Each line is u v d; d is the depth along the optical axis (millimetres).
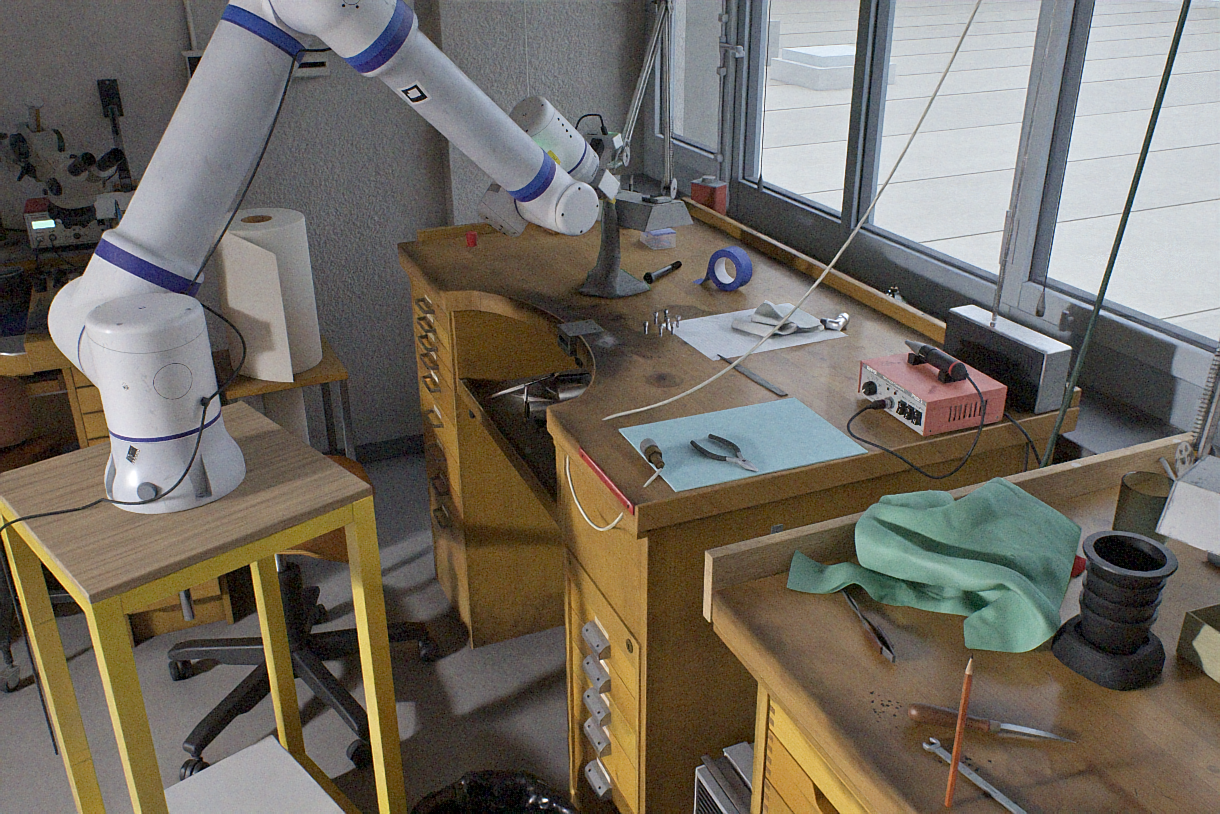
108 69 2970
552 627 2866
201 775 2048
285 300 2690
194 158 1658
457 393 2490
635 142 3674
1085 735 1085
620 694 1769
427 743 2478
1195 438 1428
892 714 1113
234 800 1990
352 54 1645
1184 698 1135
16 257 2834
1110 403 1991
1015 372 1772
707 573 1315
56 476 1700
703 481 1557
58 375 2495
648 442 1619
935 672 1173
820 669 1178
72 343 1632
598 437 1694
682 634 1637
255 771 2056
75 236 2885
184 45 3021
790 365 1955
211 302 3316
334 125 3261
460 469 2570
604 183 2215
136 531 1549
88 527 1560
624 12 3486
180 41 3013
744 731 1776
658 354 2006
